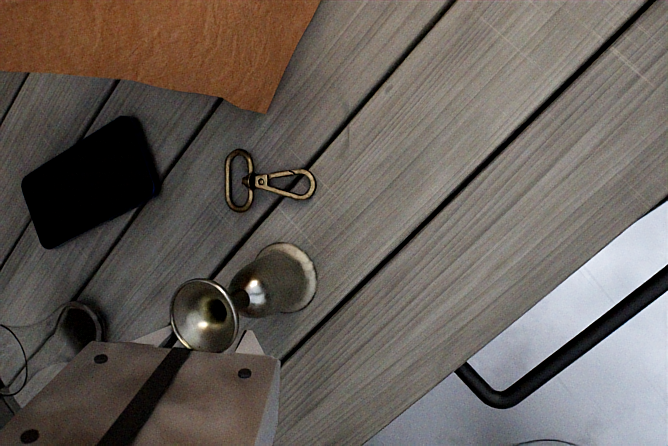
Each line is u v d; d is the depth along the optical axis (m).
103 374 0.214
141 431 0.181
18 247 0.466
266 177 0.355
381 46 0.323
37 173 0.434
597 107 0.283
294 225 0.360
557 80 0.289
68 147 0.429
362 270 0.345
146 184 0.389
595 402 0.475
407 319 0.337
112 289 0.429
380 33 0.322
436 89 0.314
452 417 0.527
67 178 0.421
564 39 0.285
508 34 0.295
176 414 0.192
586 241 0.293
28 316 0.472
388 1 0.318
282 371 0.377
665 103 0.271
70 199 0.422
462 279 0.321
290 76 0.348
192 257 0.395
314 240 0.355
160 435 0.180
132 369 0.220
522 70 0.295
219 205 0.381
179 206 0.394
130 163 0.393
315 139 0.347
